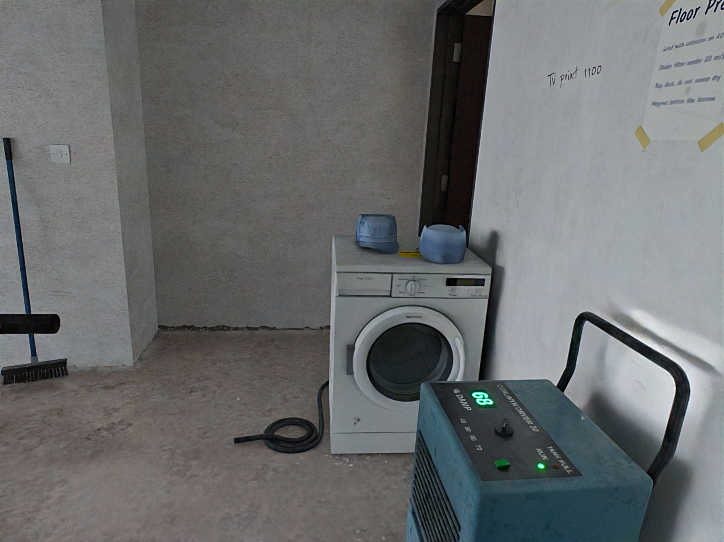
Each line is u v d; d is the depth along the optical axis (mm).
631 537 920
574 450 963
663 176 1040
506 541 880
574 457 941
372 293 1788
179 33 2671
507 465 897
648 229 1082
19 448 1933
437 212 3069
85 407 2239
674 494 999
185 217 2954
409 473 1907
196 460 1917
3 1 2109
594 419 1267
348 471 1900
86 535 1539
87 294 2513
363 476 1876
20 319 779
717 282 904
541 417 1075
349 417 1927
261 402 2358
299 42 2765
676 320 999
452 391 1167
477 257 1925
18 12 2128
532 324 1604
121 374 2555
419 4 2794
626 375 1148
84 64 2218
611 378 1202
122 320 2577
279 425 2148
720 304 897
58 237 2415
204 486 1779
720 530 891
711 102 920
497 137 1903
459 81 2815
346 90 2872
